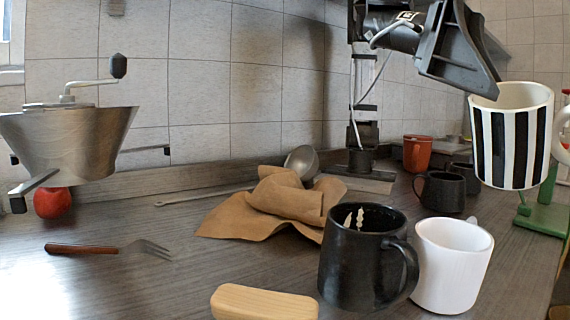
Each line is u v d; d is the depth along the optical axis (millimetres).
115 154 334
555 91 1000
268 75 689
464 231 269
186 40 557
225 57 616
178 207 499
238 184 662
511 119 187
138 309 227
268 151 727
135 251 323
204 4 562
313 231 407
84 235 355
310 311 202
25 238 316
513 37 1136
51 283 236
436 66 263
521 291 234
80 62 443
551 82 1010
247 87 662
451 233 280
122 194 520
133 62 503
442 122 1288
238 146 675
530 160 193
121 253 312
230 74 631
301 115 769
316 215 392
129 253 317
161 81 544
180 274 294
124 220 423
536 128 179
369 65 622
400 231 232
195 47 572
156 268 300
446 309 219
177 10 532
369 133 641
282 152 753
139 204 500
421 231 279
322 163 824
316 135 812
